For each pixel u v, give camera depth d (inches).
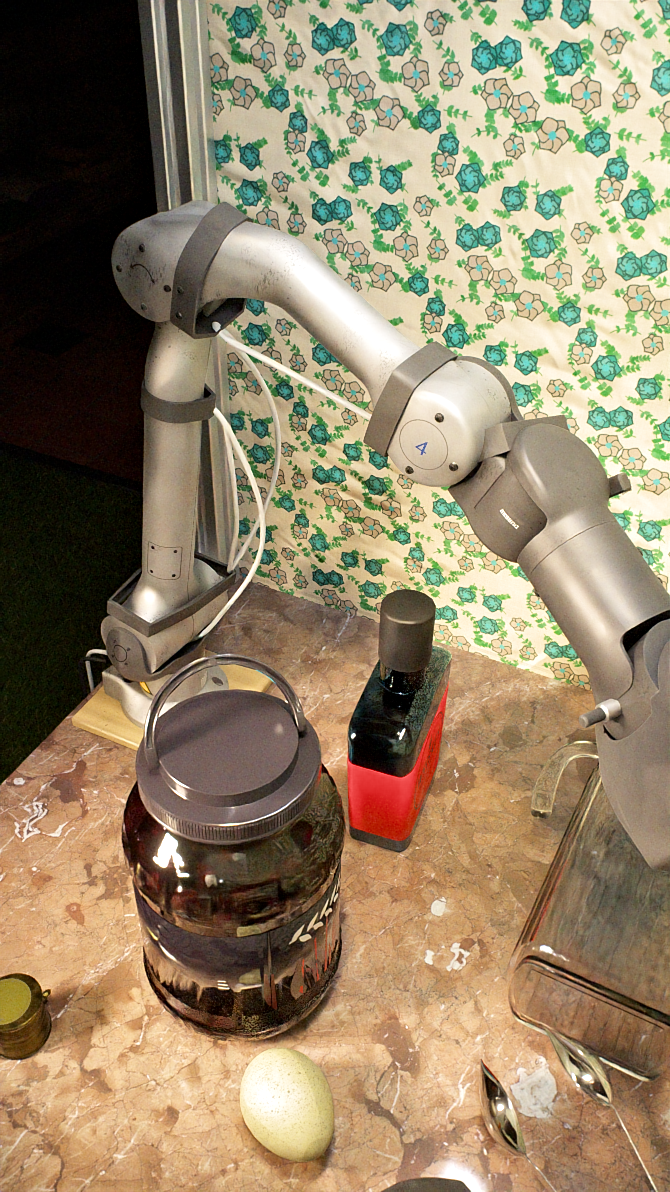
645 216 29.97
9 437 120.49
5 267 161.60
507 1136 26.51
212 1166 26.88
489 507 25.31
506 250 32.39
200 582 37.01
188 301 26.56
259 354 28.41
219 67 33.18
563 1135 27.62
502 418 25.53
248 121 33.79
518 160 30.67
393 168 32.51
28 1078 28.62
